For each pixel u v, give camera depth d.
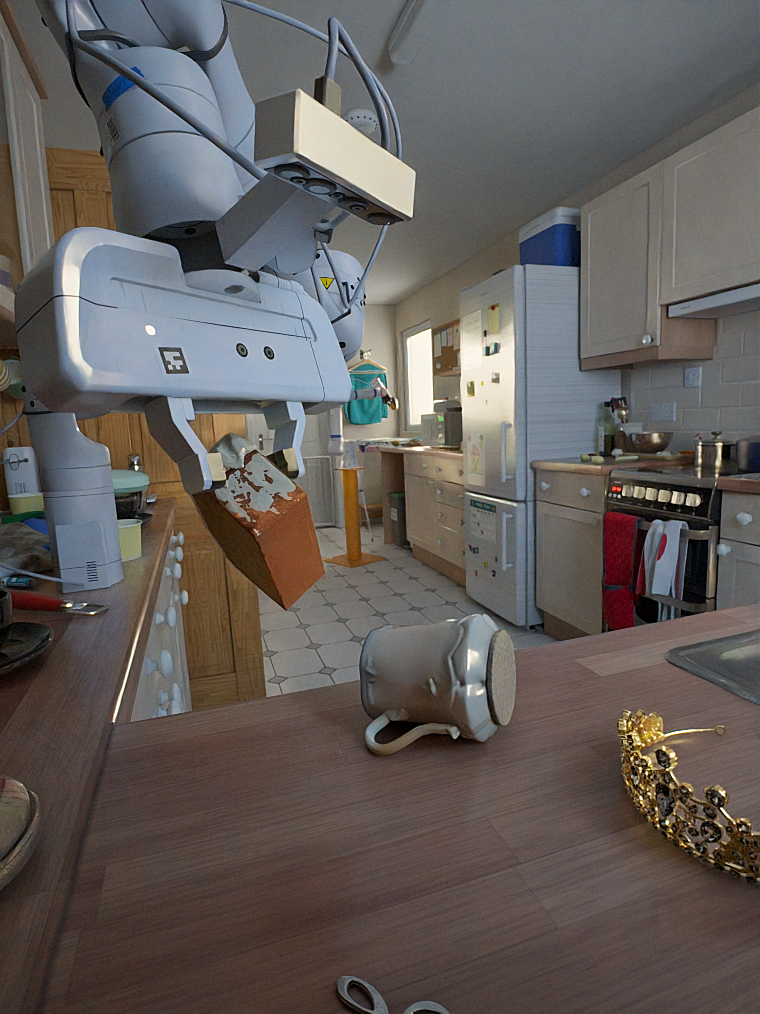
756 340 2.219
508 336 2.755
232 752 0.376
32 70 1.479
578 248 2.912
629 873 0.261
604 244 2.554
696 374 2.494
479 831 0.294
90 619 0.660
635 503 2.106
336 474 6.085
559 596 2.698
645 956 0.219
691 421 2.555
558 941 0.228
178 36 0.325
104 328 0.244
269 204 0.267
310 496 6.131
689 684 0.441
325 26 1.737
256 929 0.240
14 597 0.685
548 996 0.206
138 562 0.942
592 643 0.530
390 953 0.227
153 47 0.292
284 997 0.210
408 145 2.539
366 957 0.225
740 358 2.294
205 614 1.996
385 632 0.402
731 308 2.151
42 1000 0.211
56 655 0.554
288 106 0.215
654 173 2.238
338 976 0.218
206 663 2.020
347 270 0.583
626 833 0.287
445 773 0.344
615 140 2.556
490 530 3.103
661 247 2.245
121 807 0.324
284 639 2.996
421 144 2.535
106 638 0.596
